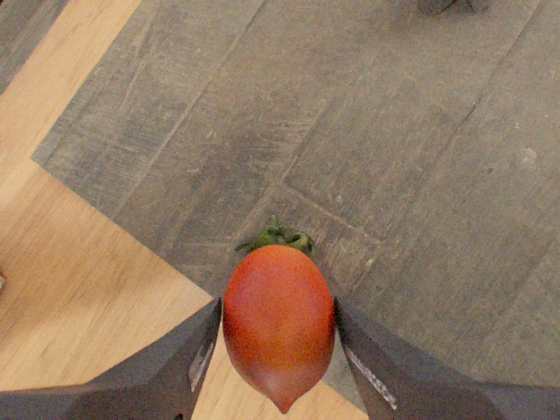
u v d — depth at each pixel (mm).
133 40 188
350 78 167
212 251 164
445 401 51
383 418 75
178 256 166
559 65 153
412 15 167
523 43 157
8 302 177
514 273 144
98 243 175
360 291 152
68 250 177
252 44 177
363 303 151
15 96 195
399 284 150
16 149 190
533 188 148
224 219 166
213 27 182
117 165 178
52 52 196
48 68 195
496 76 157
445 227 151
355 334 91
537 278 142
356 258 154
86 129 184
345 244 156
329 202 160
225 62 178
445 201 152
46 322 173
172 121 177
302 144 166
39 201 183
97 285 171
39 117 191
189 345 83
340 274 154
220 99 175
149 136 178
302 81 170
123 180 177
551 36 156
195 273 164
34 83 195
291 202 162
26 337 173
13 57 1122
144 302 167
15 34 1134
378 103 163
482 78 158
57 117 189
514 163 150
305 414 149
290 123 168
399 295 149
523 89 154
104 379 63
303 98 169
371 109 163
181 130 176
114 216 174
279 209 163
